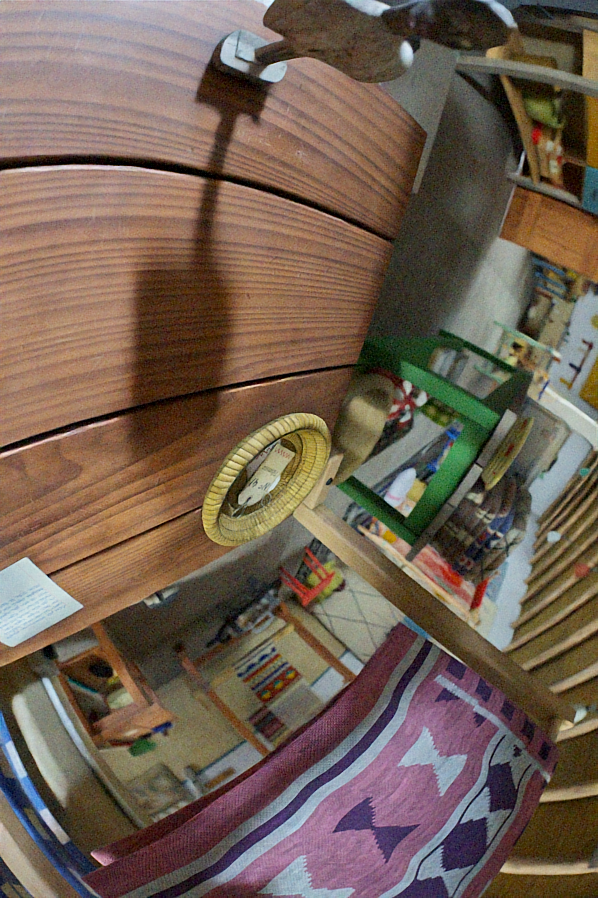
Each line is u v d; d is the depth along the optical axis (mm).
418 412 1869
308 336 267
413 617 368
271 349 246
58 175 72
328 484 424
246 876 80
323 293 245
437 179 907
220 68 68
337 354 315
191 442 245
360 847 112
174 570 339
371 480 2780
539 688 254
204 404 231
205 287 171
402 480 3408
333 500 2325
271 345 243
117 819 197
